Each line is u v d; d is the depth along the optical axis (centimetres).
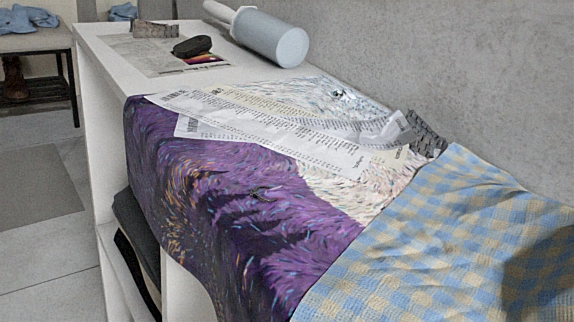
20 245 129.1
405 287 26.0
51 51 171.9
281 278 25.9
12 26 163.1
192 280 49.1
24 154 169.3
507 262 28.7
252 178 35.1
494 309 25.9
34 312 110.2
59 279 120.5
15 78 180.9
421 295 25.7
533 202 31.5
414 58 48.0
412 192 36.3
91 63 67.8
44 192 151.1
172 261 45.7
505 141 41.0
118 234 78.2
